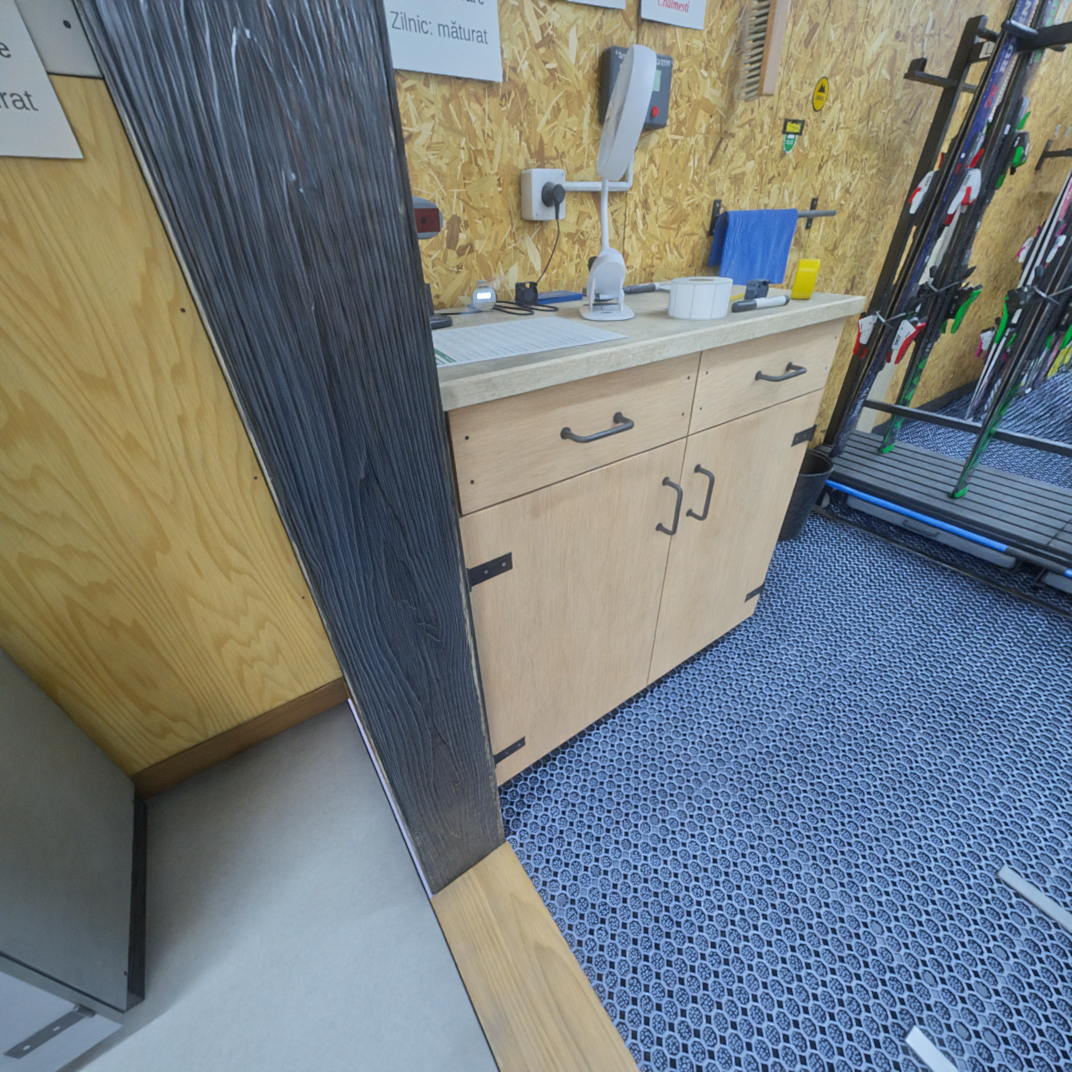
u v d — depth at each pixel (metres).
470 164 0.856
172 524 0.845
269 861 0.946
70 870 0.716
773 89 1.047
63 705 0.879
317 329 0.359
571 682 0.953
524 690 0.868
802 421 1.009
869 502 1.856
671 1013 0.755
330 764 1.112
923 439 2.567
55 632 0.819
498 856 0.942
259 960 0.819
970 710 1.192
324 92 0.302
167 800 1.053
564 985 0.782
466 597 0.582
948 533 1.599
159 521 0.832
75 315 0.661
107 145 0.609
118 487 0.777
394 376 0.408
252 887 0.910
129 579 0.846
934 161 1.487
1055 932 0.827
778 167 1.286
